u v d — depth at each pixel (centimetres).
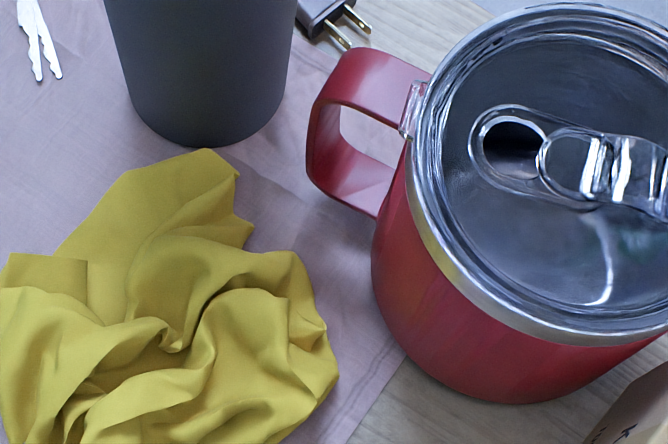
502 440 42.8
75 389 40.6
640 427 34.4
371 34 46.8
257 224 44.5
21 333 39.1
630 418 37.2
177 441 40.9
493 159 44.1
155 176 43.8
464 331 35.5
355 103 34.6
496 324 33.2
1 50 46.0
